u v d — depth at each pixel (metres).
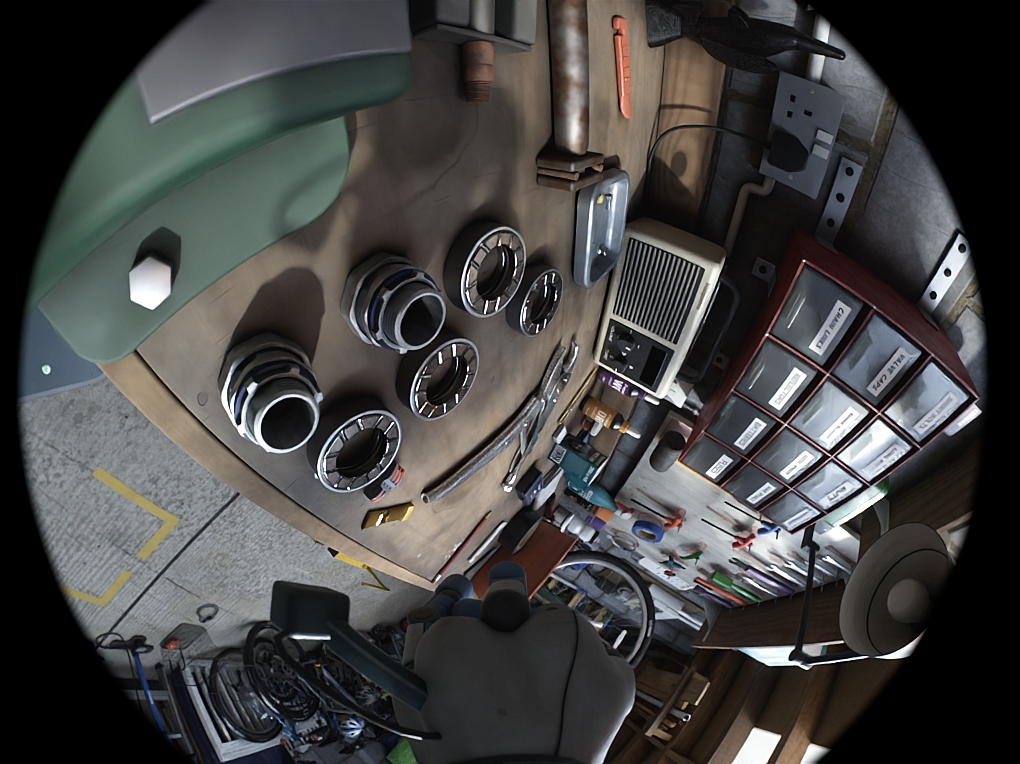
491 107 0.152
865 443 0.286
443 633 0.099
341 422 0.174
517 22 0.099
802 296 0.336
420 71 0.108
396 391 0.223
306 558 1.489
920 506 0.221
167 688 0.576
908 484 0.271
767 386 0.373
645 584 1.153
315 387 0.137
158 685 0.611
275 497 0.171
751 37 0.131
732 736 0.639
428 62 0.107
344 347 0.171
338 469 0.202
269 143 0.075
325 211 0.122
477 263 0.197
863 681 0.336
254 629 1.204
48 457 0.277
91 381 0.297
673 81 0.264
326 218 0.124
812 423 0.324
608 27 0.162
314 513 0.208
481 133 0.160
